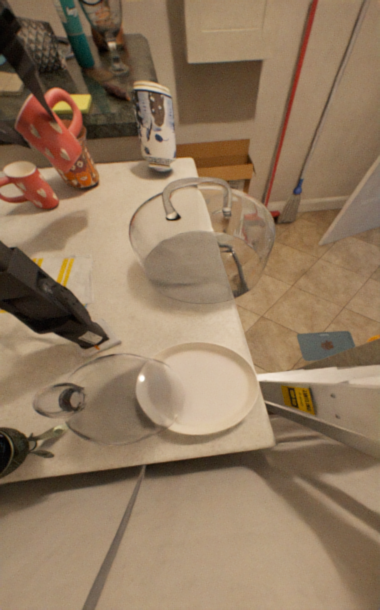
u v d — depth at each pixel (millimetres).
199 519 225
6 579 171
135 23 766
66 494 346
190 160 524
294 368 1213
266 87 966
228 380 313
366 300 1372
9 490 404
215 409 299
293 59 894
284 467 348
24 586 162
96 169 467
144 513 252
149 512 253
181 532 206
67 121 415
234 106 1016
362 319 1323
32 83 238
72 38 513
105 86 506
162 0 729
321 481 280
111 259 416
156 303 380
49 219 454
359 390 170
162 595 140
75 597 146
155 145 436
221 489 293
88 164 441
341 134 1182
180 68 881
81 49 529
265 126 1106
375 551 155
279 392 346
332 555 156
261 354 1243
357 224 1441
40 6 713
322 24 816
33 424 309
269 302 1367
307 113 1075
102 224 448
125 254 420
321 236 1564
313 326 1306
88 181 465
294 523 199
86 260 411
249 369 304
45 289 220
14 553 205
